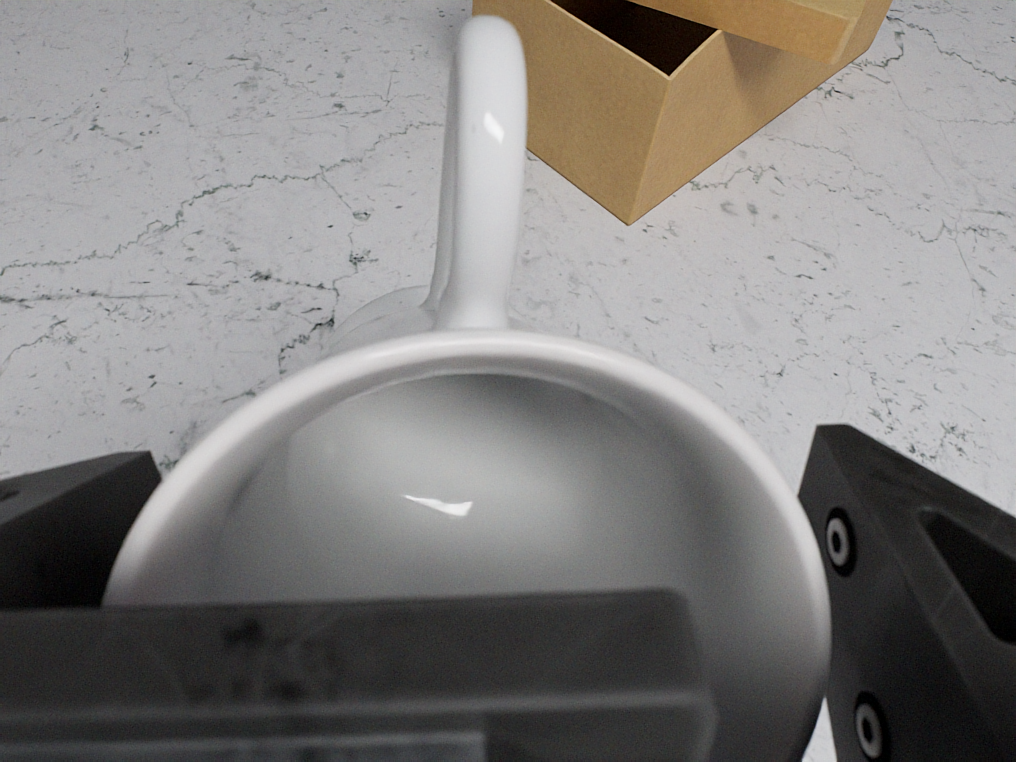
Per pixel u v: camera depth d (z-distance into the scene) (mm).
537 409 174
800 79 398
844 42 297
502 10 339
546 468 177
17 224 348
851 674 89
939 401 320
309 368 75
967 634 70
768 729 95
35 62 404
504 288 93
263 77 404
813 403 317
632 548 139
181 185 363
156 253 342
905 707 76
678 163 356
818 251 359
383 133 386
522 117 83
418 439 179
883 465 90
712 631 107
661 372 79
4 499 80
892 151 396
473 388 176
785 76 384
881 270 355
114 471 89
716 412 80
